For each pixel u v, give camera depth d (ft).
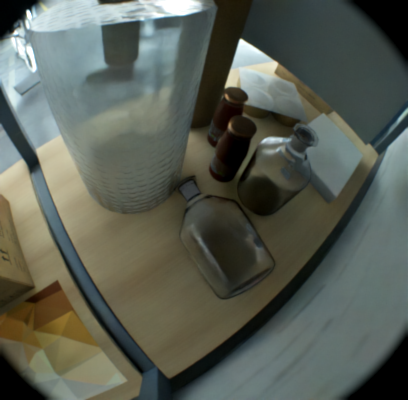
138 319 1.278
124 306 1.300
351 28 0.758
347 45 0.861
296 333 1.107
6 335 0.955
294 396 0.565
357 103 1.047
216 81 1.569
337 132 2.218
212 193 1.761
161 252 1.504
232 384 0.979
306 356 0.804
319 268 1.830
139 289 1.369
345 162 2.012
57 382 0.910
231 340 1.691
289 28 1.100
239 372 1.086
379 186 2.124
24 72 3.141
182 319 1.323
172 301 1.369
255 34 1.343
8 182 1.500
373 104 0.950
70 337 1.116
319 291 1.407
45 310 1.156
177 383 1.351
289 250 1.648
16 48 3.221
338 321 0.872
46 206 1.549
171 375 1.127
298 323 1.212
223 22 1.090
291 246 1.665
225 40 1.229
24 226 1.382
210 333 1.303
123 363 1.114
